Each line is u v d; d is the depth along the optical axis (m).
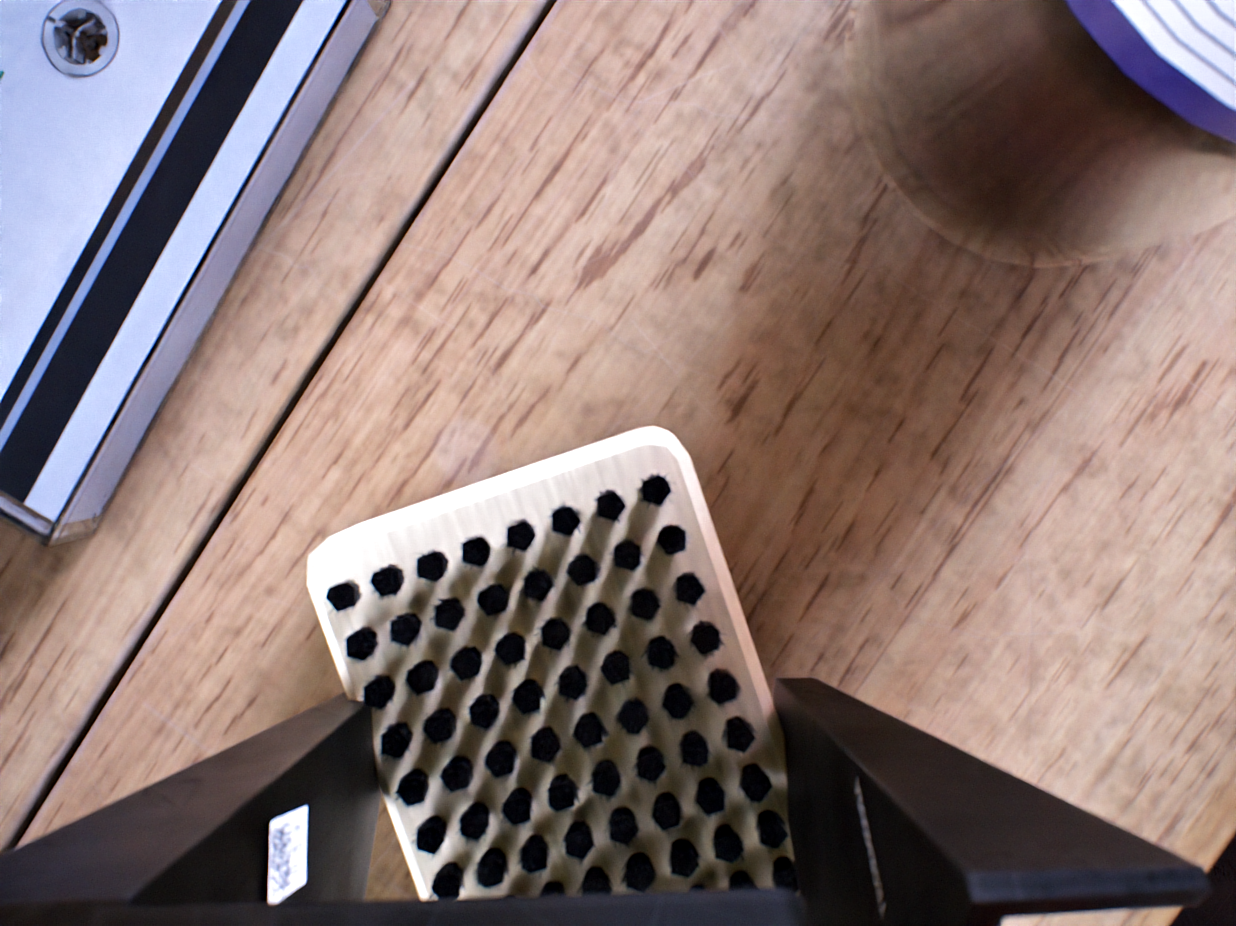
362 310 0.189
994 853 0.087
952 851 0.088
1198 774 0.192
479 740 0.169
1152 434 0.189
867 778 0.115
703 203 0.187
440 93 0.187
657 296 0.188
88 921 0.081
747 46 0.186
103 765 0.194
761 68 0.186
